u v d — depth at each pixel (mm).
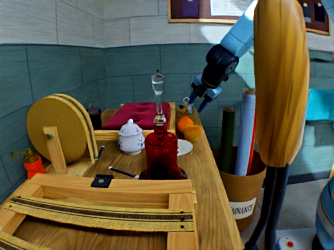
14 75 478
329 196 626
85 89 995
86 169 550
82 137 501
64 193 370
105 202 371
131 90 1361
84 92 983
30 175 430
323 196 679
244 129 994
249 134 995
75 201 375
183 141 716
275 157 117
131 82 1343
